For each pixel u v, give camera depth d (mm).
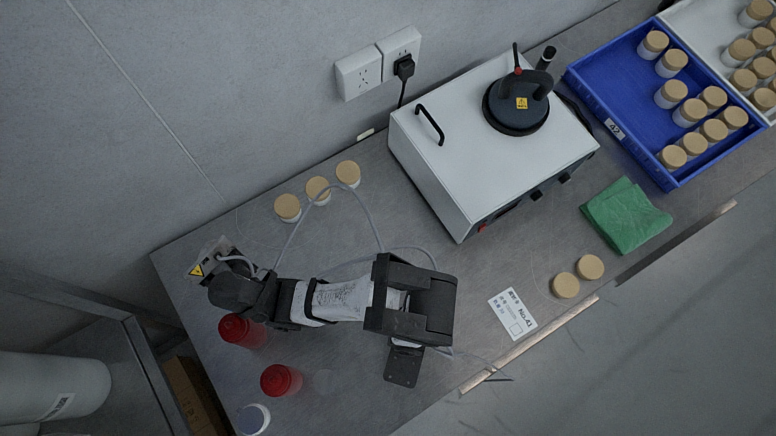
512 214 1068
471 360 957
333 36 781
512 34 1140
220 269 751
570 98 1178
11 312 944
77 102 614
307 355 949
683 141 1087
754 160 1136
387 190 1077
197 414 1343
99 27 545
